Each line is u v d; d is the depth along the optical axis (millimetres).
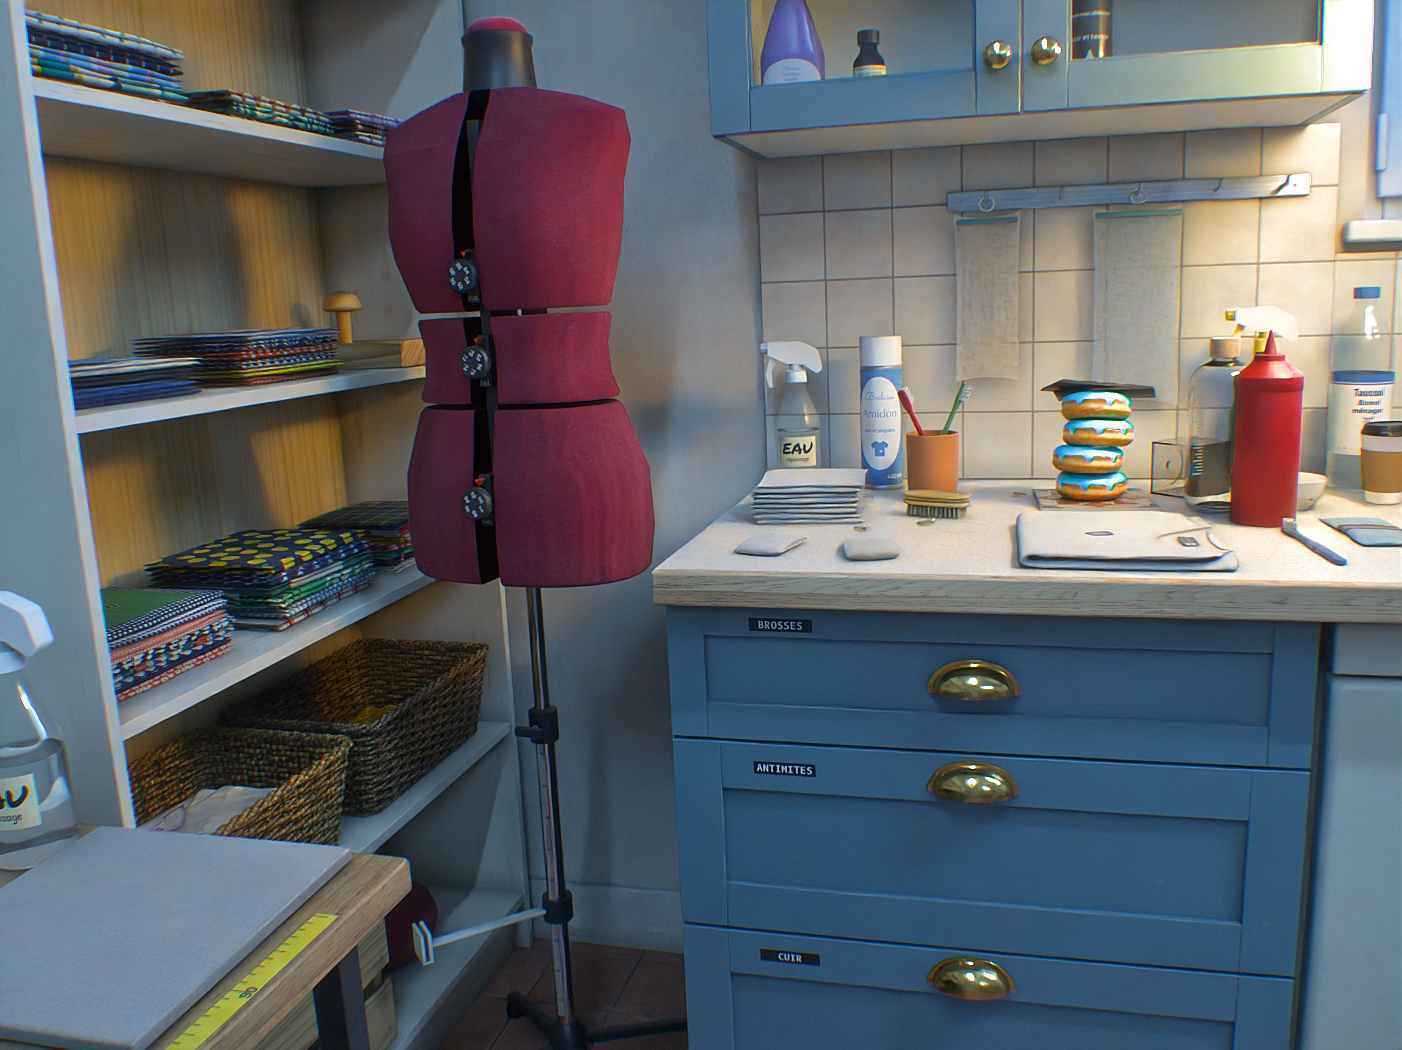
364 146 1614
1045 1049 1371
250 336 1476
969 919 1355
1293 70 1369
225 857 937
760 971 1439
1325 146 1639
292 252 1930
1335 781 1227
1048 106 1447
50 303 1079
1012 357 1808
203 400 1296
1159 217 1695
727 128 1554
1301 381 1386
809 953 1417
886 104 1496
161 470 1634
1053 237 1758
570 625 2100
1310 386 1706
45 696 1169
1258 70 1379
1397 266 1645
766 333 1899
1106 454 1551
